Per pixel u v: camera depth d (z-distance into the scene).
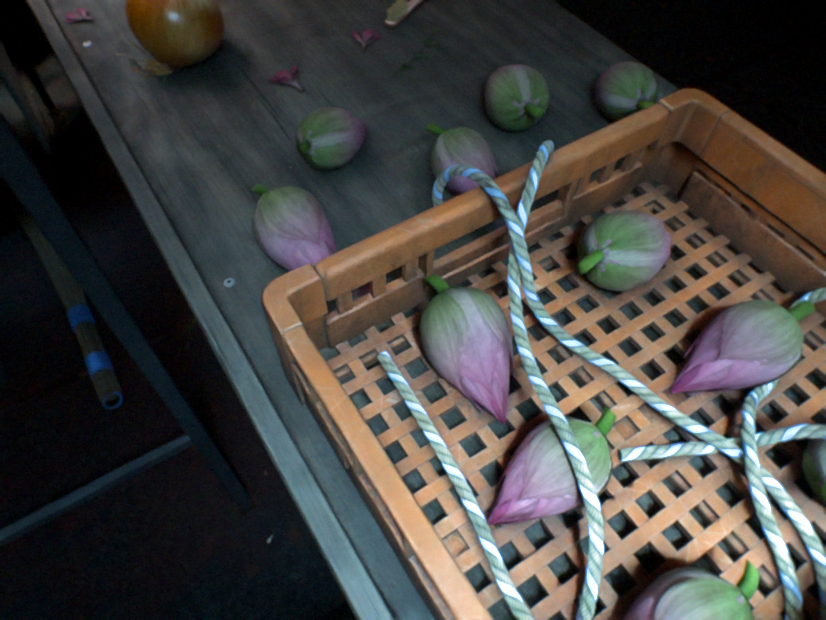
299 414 0.379
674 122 0.421
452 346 0.348
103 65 0.578
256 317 0.419
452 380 0.355
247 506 1.026
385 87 0.563
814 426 0.320
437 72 0.576
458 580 0.242
